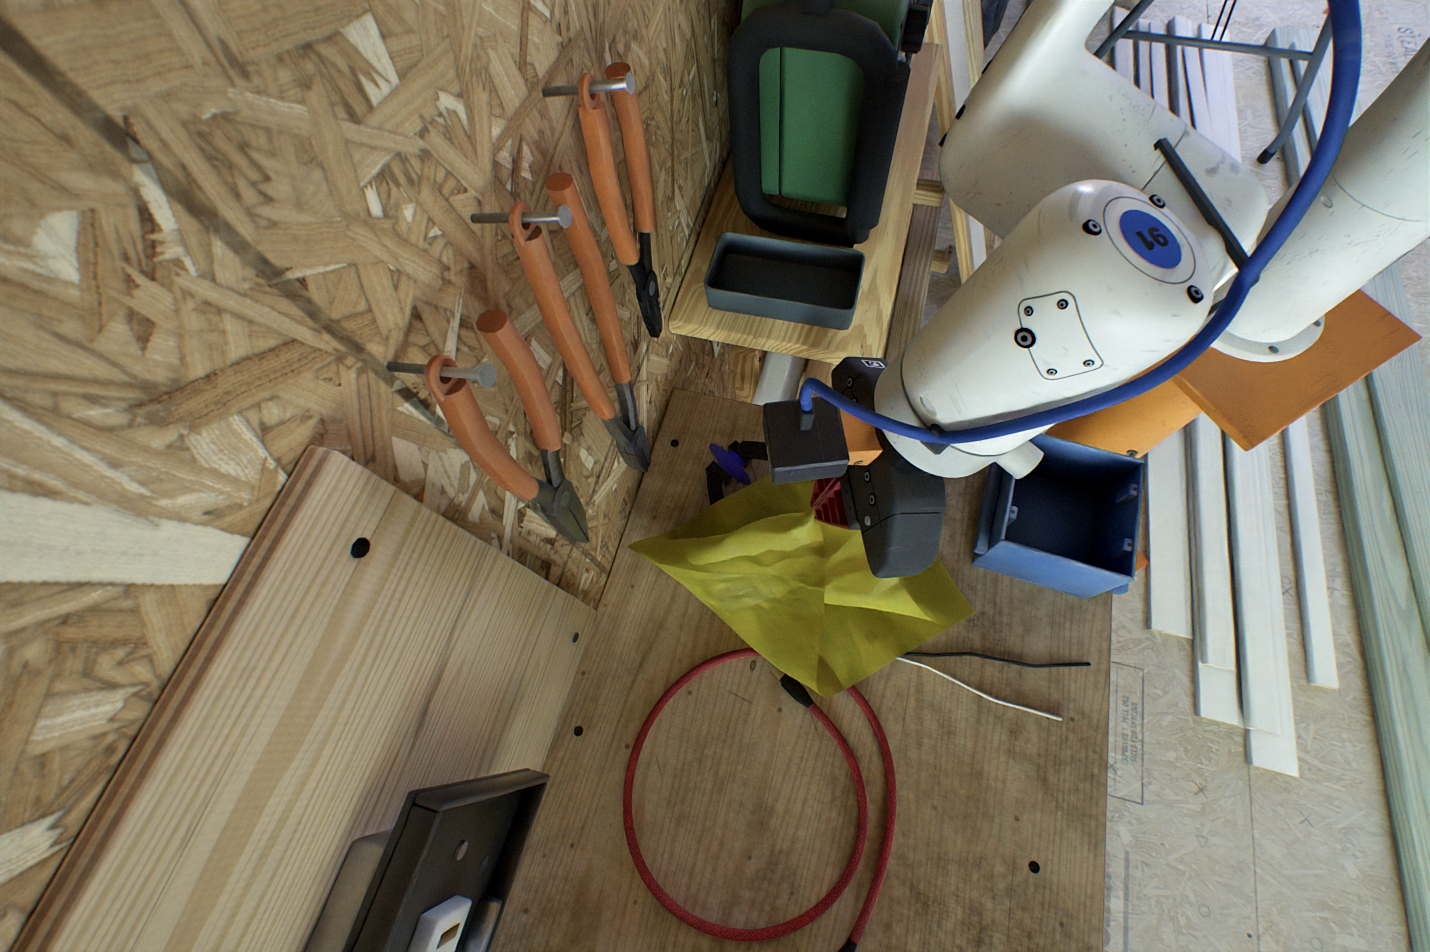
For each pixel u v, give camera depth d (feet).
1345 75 0.571
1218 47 4.633
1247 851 3.323
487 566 0.980
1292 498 4.056
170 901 0.557
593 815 1.471
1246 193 0.780
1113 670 3.721
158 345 0.484
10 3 0.366
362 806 0.801
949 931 1.345
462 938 1.008
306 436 0.637
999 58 0.797
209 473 0.546
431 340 0.793
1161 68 5.719
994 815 1.428
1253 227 0.781
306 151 0.569
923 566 1.152
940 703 1.531
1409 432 4.102
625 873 1.420
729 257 1.784
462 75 0.744
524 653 1.190
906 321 4.273
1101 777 1.448
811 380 0.934
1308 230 1.515
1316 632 3.690
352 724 0.747
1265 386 1.785
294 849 0.697
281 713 0.636
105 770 0.514
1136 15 4.585
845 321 1.629
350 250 0.641
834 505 1.406
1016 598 1.623
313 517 0.621
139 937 0.536
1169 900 3.254
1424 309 4.617
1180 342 0.684
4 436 0.406
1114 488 1.618
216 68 0.481
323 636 0.669
